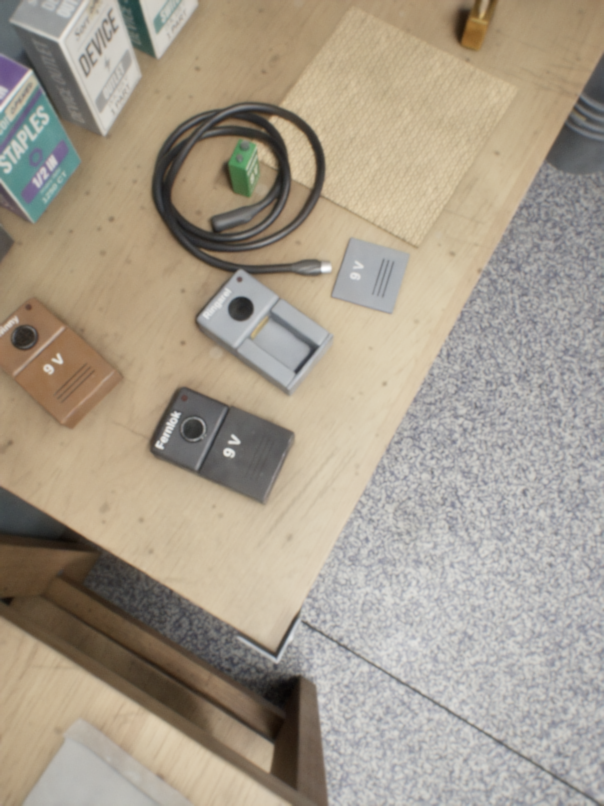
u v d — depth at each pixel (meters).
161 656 1.140
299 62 0.624
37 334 0.524
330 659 1.306
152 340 0.551
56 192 0.585
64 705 0.459
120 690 0.466
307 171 0.589
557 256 1.535
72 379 0.516
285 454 0.503
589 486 1.393
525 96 0.612
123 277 0.566
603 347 1.475
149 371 0.544
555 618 1.324
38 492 0.518
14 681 0.463
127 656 1.123
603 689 1.289
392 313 0.556
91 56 0.539
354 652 1.316
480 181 0.589
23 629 0.475
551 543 1.363
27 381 0.516
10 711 0.458
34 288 0.564
